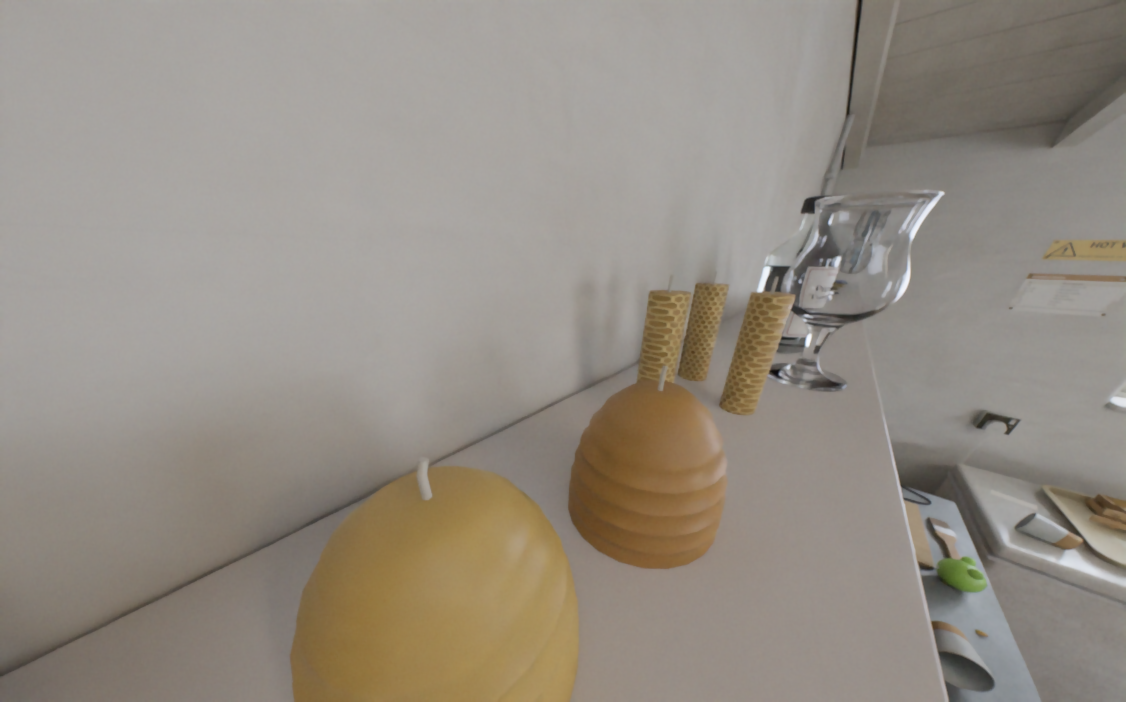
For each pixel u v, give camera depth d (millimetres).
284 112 94
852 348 416
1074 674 918
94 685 83
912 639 97
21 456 78
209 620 97
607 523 117
